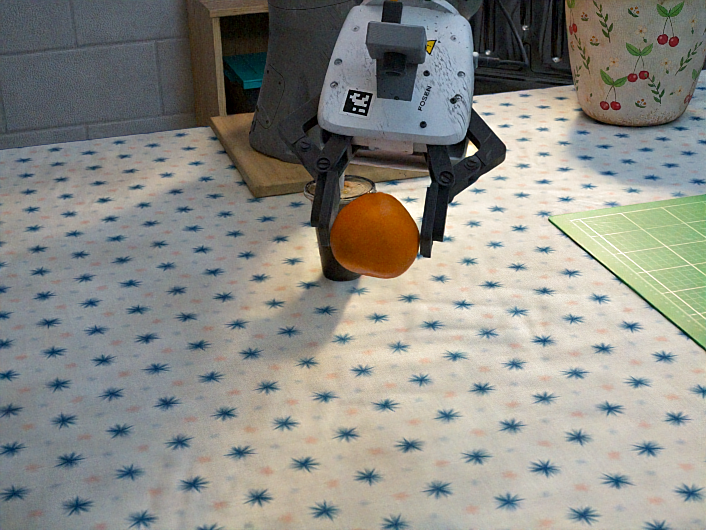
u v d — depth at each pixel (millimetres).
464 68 832
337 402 1023
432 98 821
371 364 1081
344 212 794
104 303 1212
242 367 1083
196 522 876
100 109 3234
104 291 1238
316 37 1489
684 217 1361
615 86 1628
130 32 3183
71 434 990
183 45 3237
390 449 955
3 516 890
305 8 1478
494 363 1076
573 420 986
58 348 1127
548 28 2451
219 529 867
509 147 1608
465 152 845
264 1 2931
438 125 815
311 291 1223
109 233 1379
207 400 1033
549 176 1503
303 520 874
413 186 1486
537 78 2514
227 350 1114
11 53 3117
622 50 1598
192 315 1181
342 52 841
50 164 1602
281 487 912
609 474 915
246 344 1123
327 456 949
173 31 3216
